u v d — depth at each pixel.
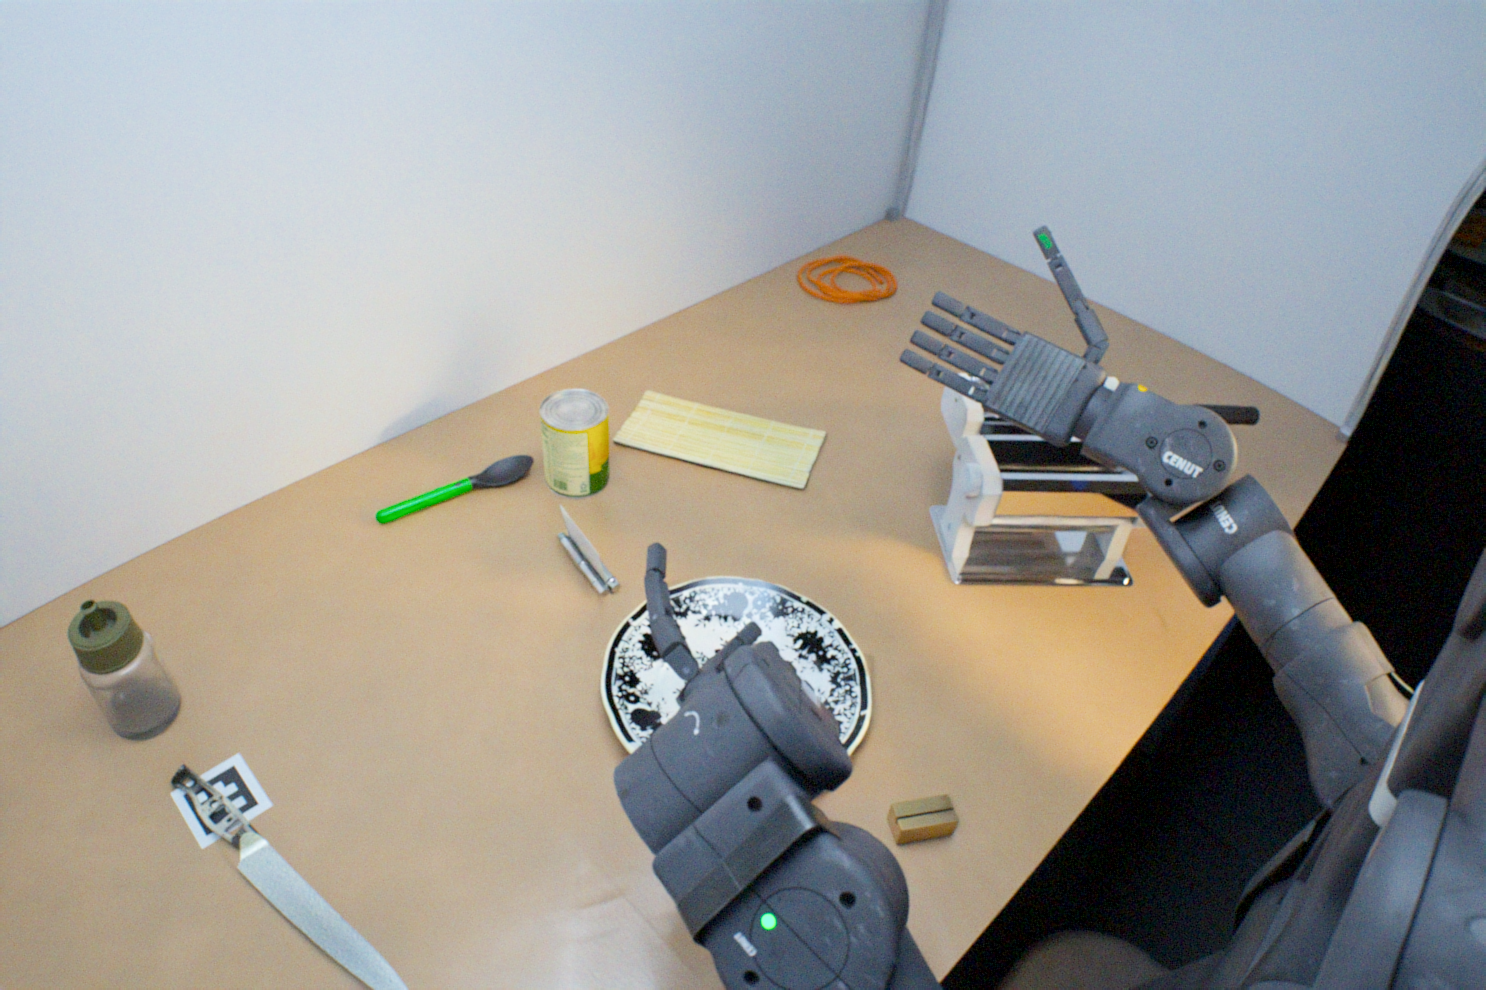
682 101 1.181
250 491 1.030
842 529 1.055
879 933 0.383
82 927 0.668
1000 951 1.464
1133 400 0.772
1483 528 1.427
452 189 1.014
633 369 1.271
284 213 0.894
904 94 1.509
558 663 0.894
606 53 1.062
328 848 0.745
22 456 0.818
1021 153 1.458
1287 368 1.292
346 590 0.950
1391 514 1.553
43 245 0.739
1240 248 1.270
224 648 0.887
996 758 0.841
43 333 0.779
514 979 0.678
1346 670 0.665
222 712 0.833
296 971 0.667
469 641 0.909
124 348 0.846
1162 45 1.218
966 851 0.772
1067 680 0.911
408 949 0.689
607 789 0.798
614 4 1.033
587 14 1.016
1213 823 1.644
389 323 1.046
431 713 0.846
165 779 0.777
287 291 0.939
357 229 0.959
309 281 0.951
